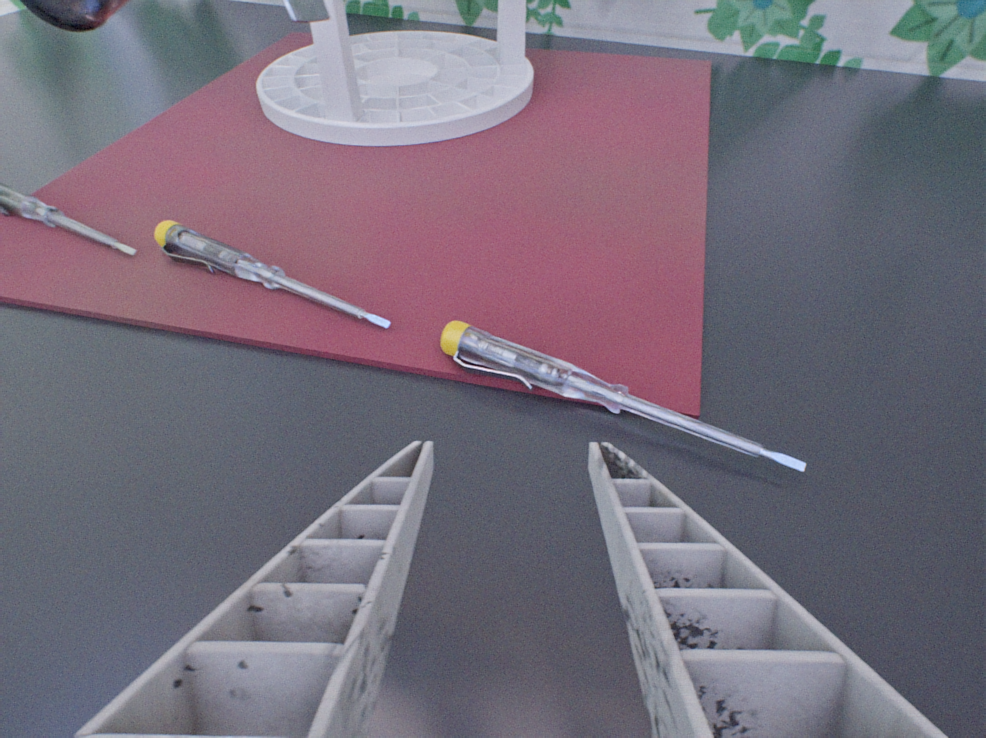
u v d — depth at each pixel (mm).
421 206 348
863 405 241
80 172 382
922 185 367
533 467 222
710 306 287
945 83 484
